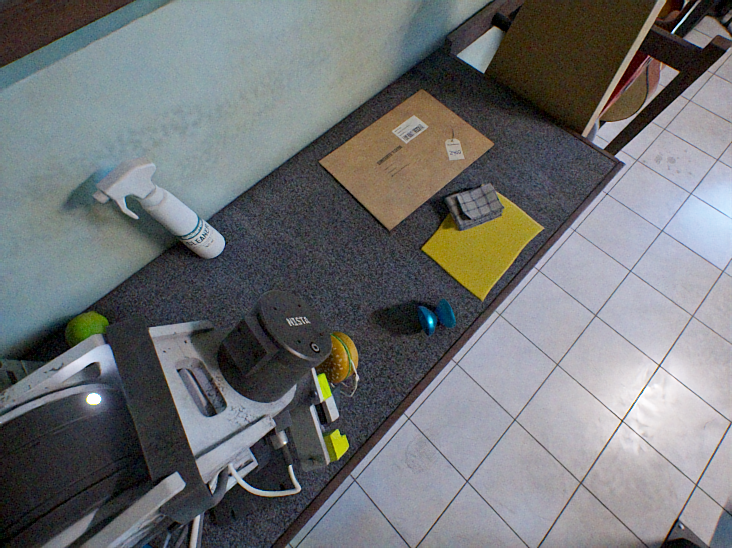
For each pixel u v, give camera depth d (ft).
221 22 1.397
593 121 2.368
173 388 0.498
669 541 3.591
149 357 0.463
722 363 4.279
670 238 4.939
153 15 1.215
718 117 5.783
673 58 2.637
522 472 3.850
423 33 2.450
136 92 1.347
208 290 1.956
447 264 2.001
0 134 1.138
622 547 3.589
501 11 2.824
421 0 2.192
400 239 2.069
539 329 4.457
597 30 1.889
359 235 2.082
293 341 0.569
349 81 2.224
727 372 4.238
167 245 2.051
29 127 1.180
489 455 3.916
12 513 0.367
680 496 3.755
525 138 2.354
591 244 4.914
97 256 1.744
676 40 2.566
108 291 1.964
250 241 2.073
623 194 5.228
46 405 0.428
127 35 1.200
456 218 2.049
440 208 2.149
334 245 2.058
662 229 5.000
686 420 4.039
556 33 2.050
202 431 0.482
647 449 3.928
